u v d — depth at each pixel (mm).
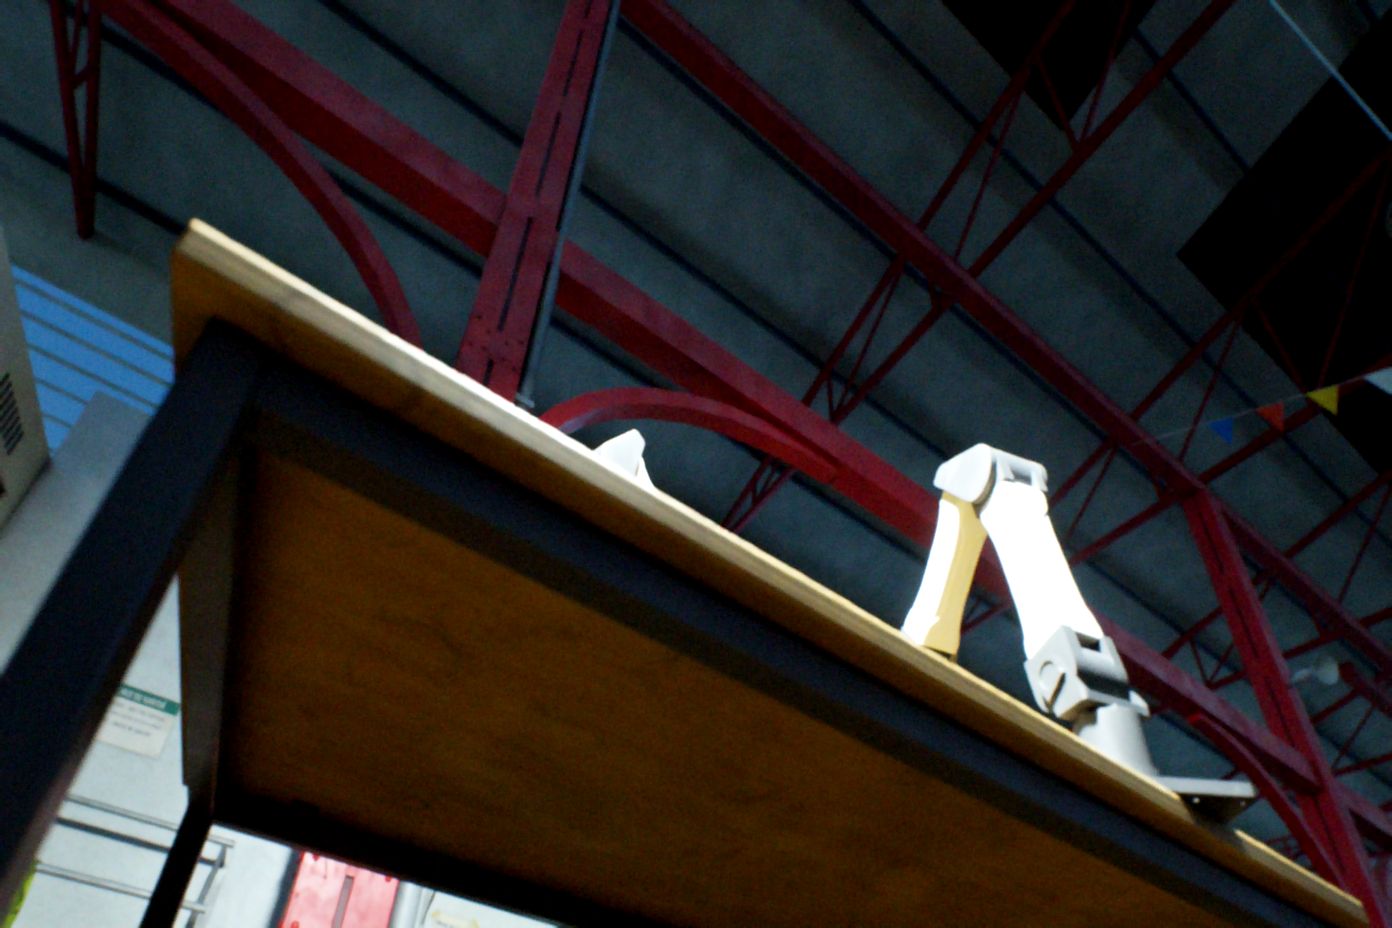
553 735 618
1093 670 711
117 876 2732
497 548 385
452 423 369
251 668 588
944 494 1004
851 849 733
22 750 235
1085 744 572
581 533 403
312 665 573
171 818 2895
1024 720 537
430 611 498
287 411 336
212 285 324
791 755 597
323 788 770
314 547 459
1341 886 6456
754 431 4386
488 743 643
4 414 2718
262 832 798
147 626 287
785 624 464
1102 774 568
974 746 524
